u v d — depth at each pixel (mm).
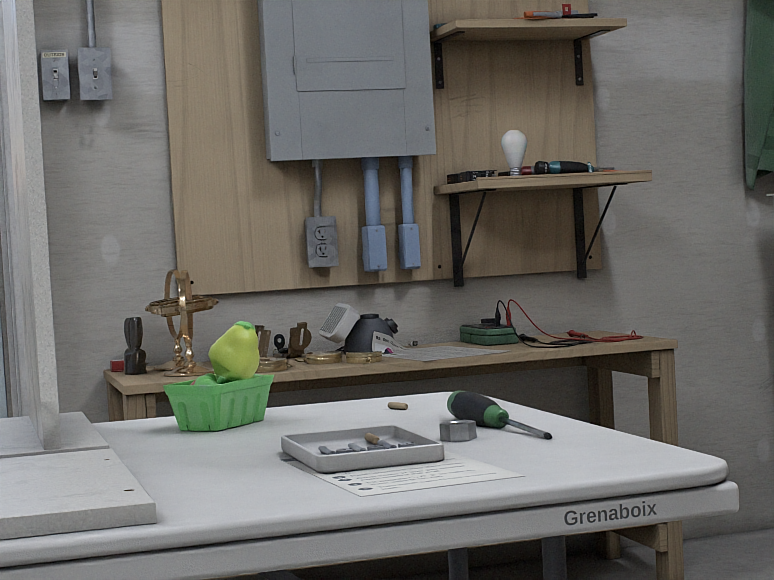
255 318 3300
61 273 3171
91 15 3144
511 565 3464
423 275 3396
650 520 1132
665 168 3592
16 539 1004
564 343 3157
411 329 3409
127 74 3203
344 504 1070
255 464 1282
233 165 3258
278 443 1405
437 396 1725
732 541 3581
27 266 1404
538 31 3308
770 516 3703
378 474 1190
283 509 1063
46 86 3106
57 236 3167
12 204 3052
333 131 3221
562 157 3491
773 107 3555
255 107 3270
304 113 3201
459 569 1567
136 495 1064
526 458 1233
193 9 3224
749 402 3677
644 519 1130
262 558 1042
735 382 3664
